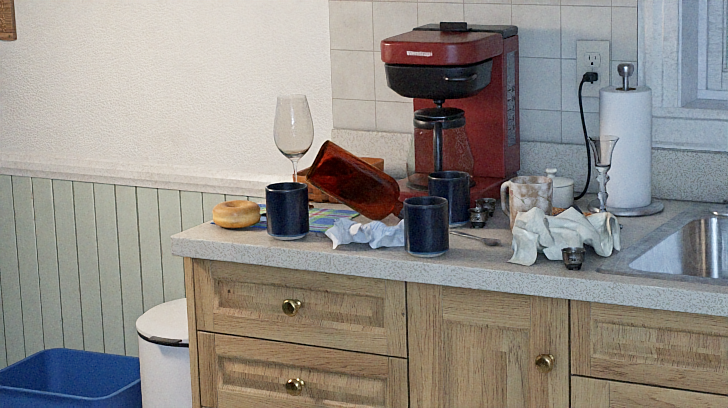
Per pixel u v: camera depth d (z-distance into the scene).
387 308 3.075
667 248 3.097
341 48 3.697
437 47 3.240
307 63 3.757
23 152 4.200
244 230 3.254
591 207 3.311
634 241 3.073
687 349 2.813
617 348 2.879
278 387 3.234
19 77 4.158
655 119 3.383
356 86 3.698
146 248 4.079
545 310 2.923
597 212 3.289
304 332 3.173
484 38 3.294
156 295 4.094
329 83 3.740
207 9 3.854
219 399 3.301
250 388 3.269
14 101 4.181
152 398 3.741
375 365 3.112
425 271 2.975
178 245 3.222
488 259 2.980
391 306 3.070
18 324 4.325
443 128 3.316
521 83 3.509
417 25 3.597
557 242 2.967
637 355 2.866
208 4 3.850
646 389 2.862
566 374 2.928
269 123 3.837
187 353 3.665
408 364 3.085
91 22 4.018
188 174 3.960
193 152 3.954
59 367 4.220
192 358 3.312
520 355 2.971
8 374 4.076
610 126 3.259
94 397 4.191
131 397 3.937
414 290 3.040
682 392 2.832
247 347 3.243
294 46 3.764
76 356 4.195
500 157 3.424
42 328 4.291
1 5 4.126
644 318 2.838
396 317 3.069
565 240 2.953
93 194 4.124
